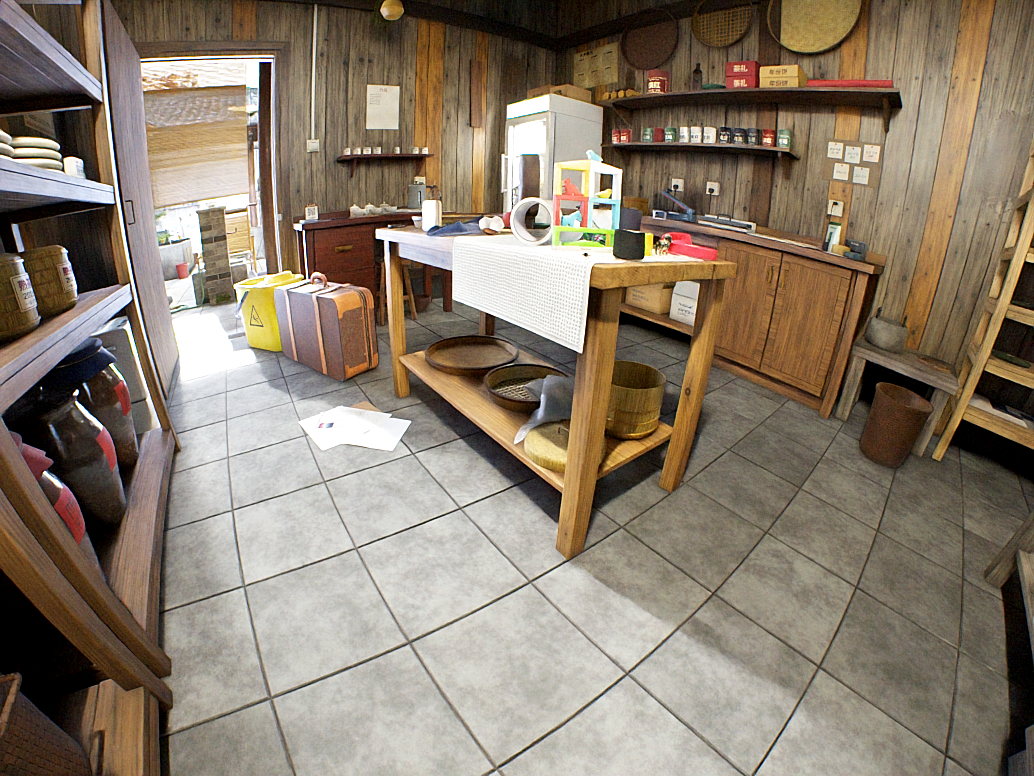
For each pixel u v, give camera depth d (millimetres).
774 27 1664
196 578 833
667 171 2719
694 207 2639
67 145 1133
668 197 2625
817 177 1858
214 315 3202
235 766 465
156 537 823
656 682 694
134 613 598
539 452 1076
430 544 1067
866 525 1054
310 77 2161
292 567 934
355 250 2510
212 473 1238
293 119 2234
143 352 1131
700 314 1046
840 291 1533
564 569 1003
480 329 2003
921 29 1105
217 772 446
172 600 753
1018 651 540
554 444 1109
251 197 7457
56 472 625
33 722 269
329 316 1833
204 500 1108
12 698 230
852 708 551
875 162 1550
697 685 675
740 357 2092
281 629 759
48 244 1011
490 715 640
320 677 672
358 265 2563
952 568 817
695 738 569
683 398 1160
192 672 605
